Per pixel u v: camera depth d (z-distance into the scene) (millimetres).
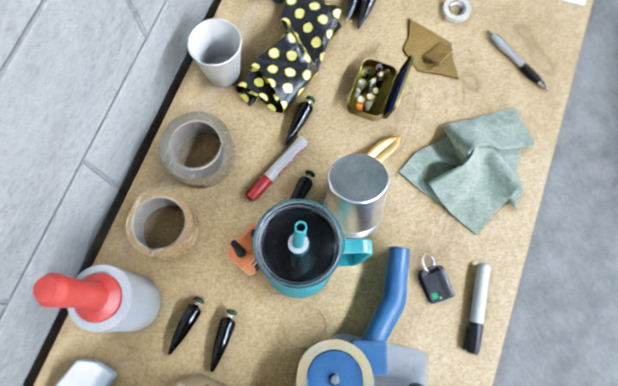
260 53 830
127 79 697
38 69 516
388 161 774
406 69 765
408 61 769
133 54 689
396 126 789
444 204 739
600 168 1697
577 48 819
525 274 1607
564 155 1713
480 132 754
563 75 807
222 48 804
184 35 825
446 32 833
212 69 738
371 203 636
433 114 793
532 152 772
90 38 583
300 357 698
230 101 808
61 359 705
